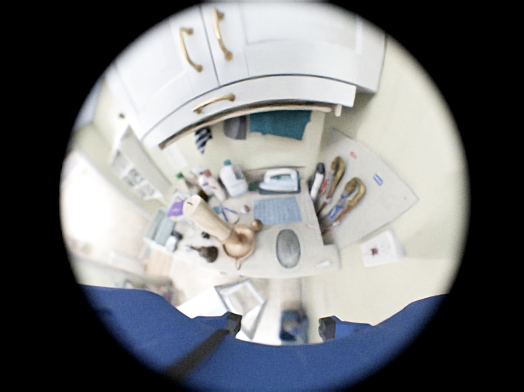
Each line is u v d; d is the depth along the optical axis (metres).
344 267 0.295
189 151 0.541
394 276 0.085
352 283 0.222
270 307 0.775
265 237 0.470
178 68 0.068
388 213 0.132
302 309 0.684
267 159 0.618
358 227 0.240
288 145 0.532
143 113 0.112
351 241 0.268
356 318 0.131
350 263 0.264
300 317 0.589
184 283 0.945
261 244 0.449
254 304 0.810
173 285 0.897
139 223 1.229
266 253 0.419
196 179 0.737
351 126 0.222
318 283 0.515
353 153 0.239
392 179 0.118
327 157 0.422
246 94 0.144
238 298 0.863
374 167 0.166
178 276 1.005
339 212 0.360
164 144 0.249
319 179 0.489
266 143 0.530
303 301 0.729
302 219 0.504
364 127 0.171
